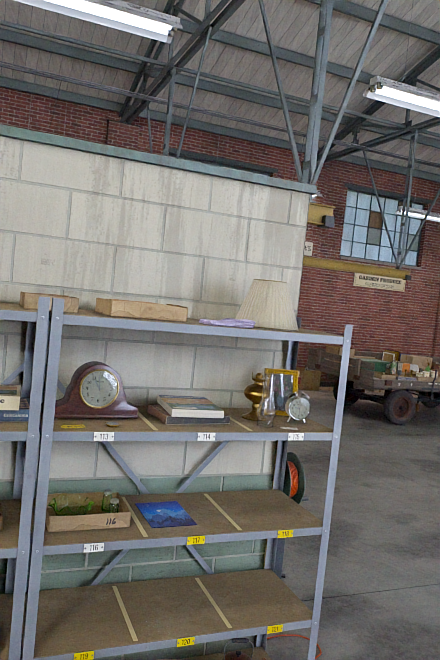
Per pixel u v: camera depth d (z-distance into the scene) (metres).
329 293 13.470
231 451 2.753
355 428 9.145
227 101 11.114
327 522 2.404
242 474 2.789
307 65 9.818
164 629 2.241
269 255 2.737
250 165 12.435
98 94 10.875
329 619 3.457
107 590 2.485
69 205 2.377
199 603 2.456
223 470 2.745
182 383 2.629
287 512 2.522
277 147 12.642
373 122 11.863
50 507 2.298
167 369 2.596
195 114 11.546
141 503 2.447
